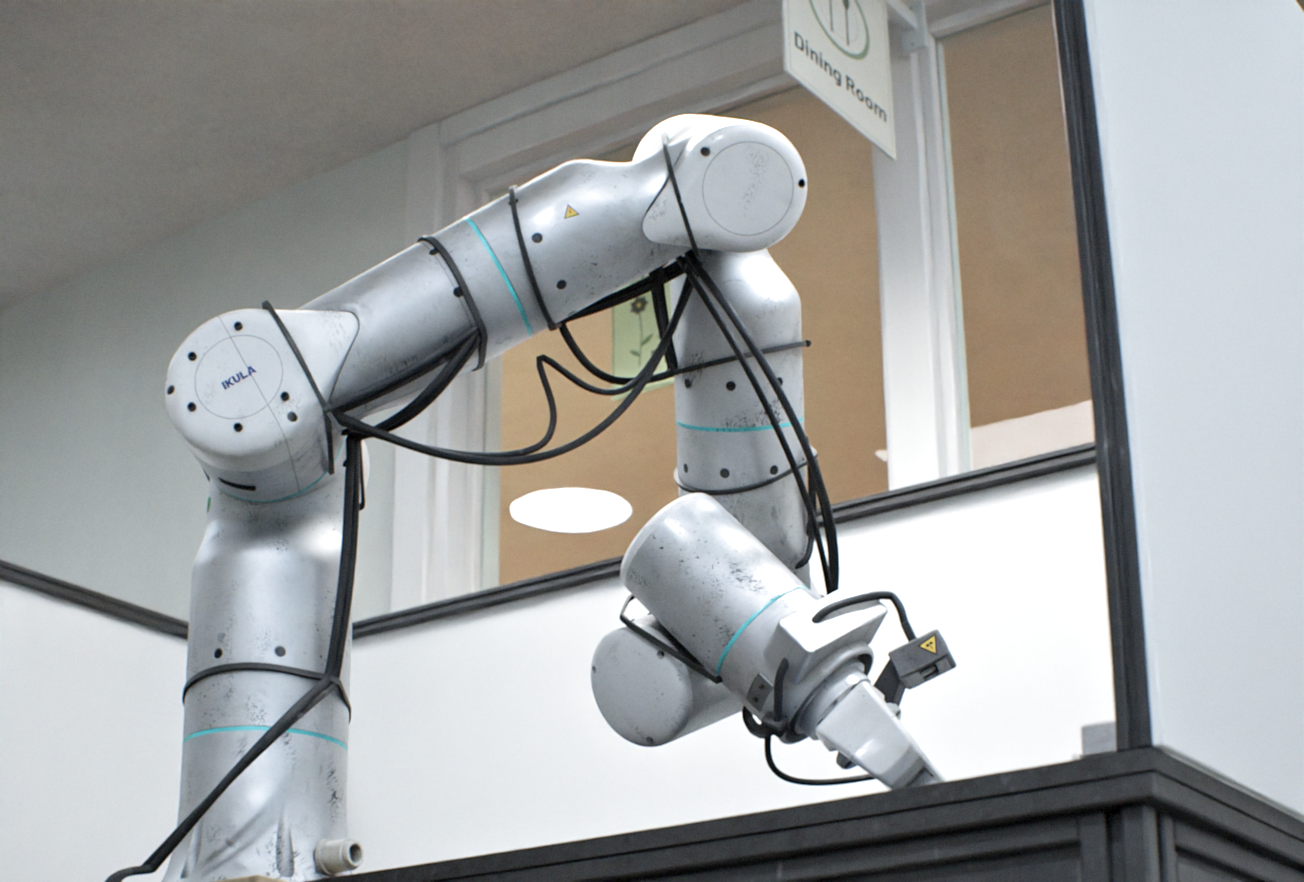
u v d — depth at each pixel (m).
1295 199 1.480
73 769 2.926
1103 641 2.451
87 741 2.957
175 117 3.496
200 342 1.567
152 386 3.826
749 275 1.702
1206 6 1.395
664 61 3.277
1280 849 1.215
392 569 3.336
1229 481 1.232
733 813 2.695
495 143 3.458
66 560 3.853
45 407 4.005
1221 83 1.384
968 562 2.582
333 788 1.571
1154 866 1.078
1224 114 1.374
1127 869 1.078
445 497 3.330
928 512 2.631
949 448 2.876
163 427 3.779
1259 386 1.317
